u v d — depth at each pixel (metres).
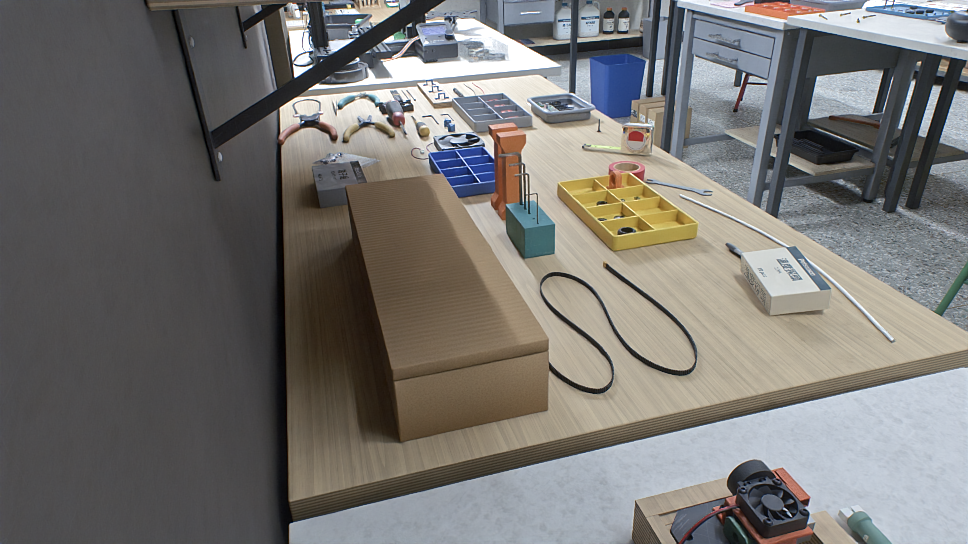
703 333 0.671
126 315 0.228
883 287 0.739
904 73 2.535
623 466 0.517
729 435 0.543
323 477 0.517
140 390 0.230
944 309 1.940
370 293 0.646
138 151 0.278
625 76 3.889
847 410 0.566
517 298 0.597
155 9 0.342
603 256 0.824
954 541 0.452
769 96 2.437
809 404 0.574
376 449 0.542
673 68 3.048
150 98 0.316
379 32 0.459
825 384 0.606
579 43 5.767
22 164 0.168
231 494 0.351
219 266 0.426
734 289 0.745
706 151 3.428
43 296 0.167
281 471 0.569
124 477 0.202
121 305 0.224
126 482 0.203
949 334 0.658
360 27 2.261
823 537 0.412
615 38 5.446
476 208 0.969
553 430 0.554
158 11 0.372
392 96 1.566
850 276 0.762
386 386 0.613
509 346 0.533
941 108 2.531
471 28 2.398
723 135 3.165
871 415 0.560
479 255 0.673
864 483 0.497
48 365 0.164
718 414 0.585
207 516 0.294
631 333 0.675
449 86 1.636
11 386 0.145
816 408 0.569
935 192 2.862
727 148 3.457
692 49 2.861
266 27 1.557
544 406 0.573
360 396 0.601
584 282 0.761
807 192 2.912
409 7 0.457
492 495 0.496
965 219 2.622
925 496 0.485
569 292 0.750
